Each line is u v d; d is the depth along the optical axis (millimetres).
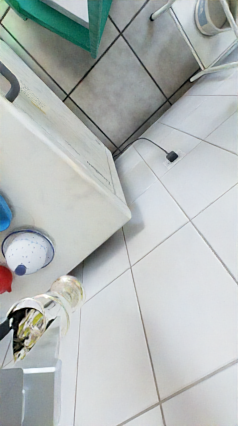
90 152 803
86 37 954
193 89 1172
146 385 360
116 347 452
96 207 582
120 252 669
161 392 337
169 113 1205
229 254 402
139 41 1104
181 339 366
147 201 750
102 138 1314
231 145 610
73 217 588
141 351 405
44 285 695
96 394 416
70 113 1095
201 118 865
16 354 239
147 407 340
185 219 552
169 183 721
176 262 483
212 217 491
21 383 112
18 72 775
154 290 477
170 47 1132
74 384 470
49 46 1069
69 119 943
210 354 322
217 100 865
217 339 328
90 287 665
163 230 587
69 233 611
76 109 1219
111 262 670
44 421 119
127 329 462
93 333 528
